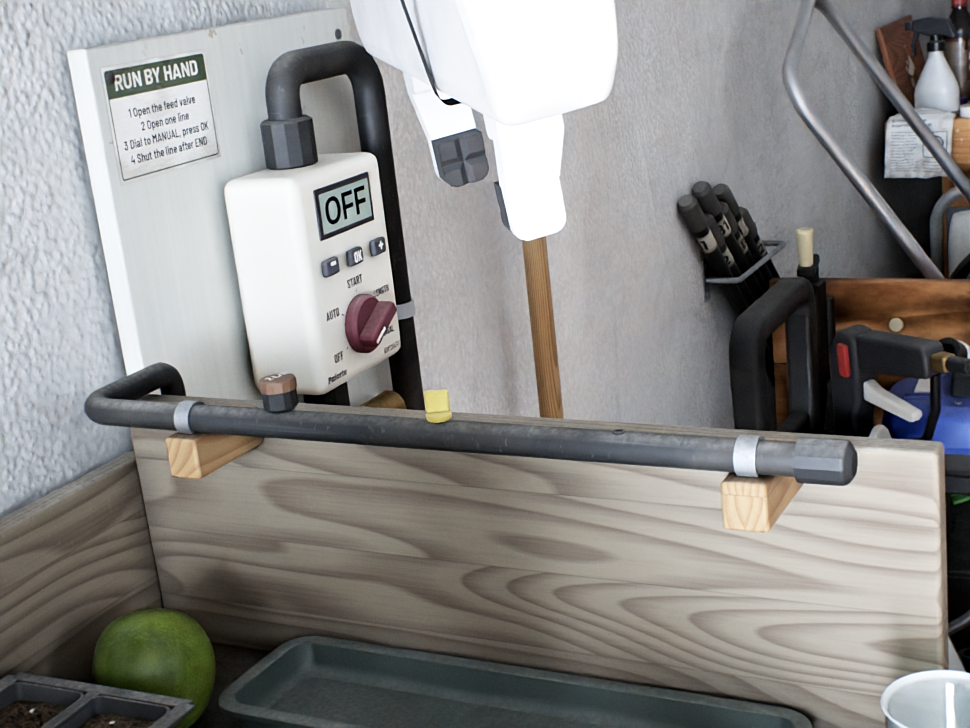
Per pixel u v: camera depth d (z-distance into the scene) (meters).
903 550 0.686
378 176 1.059
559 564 0.783
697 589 0.746
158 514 0.917
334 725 0.770
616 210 1.694
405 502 0.820
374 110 1.108
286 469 0.855
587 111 1.611
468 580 0.815
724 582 0.738
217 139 1.000
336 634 0.875
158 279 0.952
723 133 2.025
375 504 0.831
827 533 0.702
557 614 0.793
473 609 0.820
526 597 0.800
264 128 1.011
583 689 0.783
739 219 2.018
